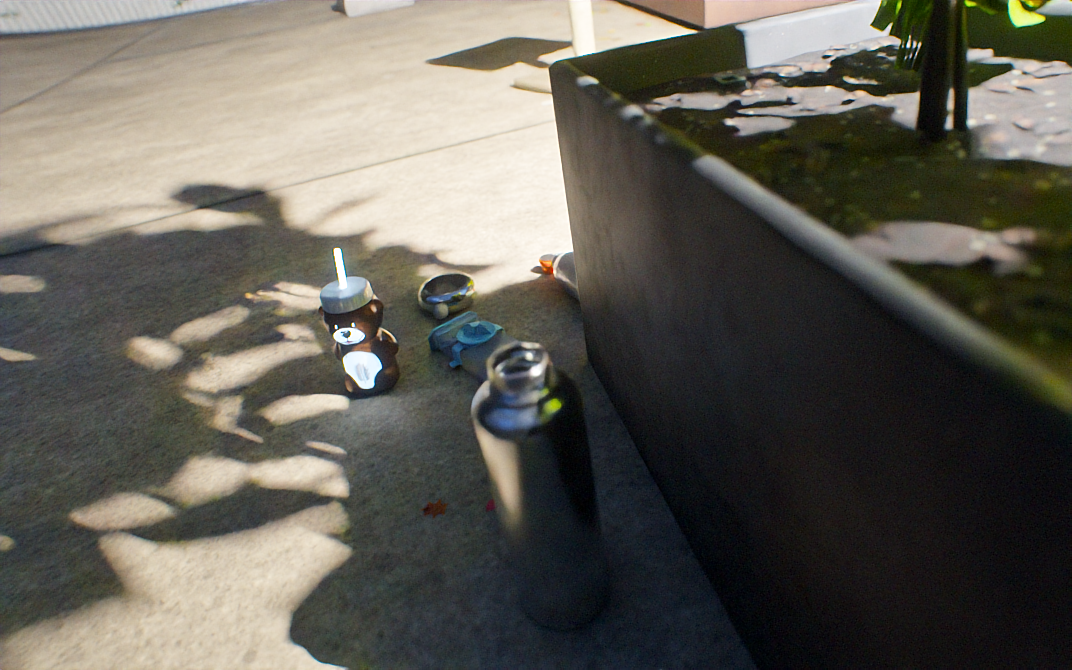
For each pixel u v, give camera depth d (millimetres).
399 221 1471
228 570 721
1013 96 569
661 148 473
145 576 729
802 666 455
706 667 564
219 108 2737
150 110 2909
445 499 764
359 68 3033
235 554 738
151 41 5182
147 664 639
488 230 1368
